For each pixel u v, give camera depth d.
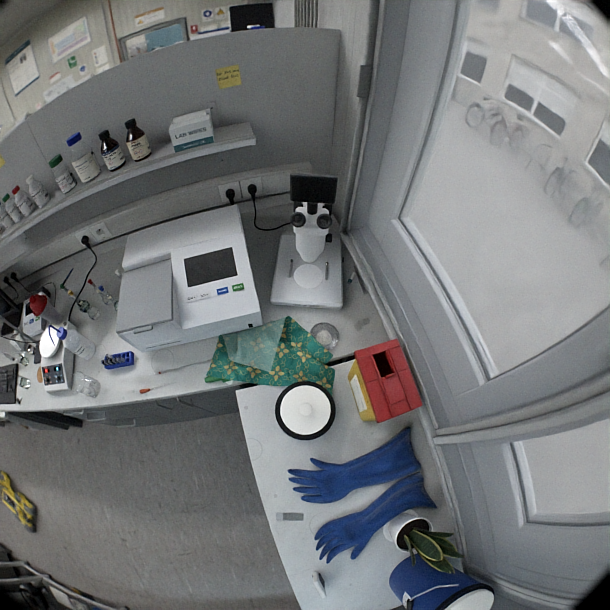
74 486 1.066
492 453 0.303
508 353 0.288
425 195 0.409
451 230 0.369
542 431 0.204
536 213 0.202
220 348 0.786
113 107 0.543
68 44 1.213
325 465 0.587
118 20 1.358
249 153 0.889
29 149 0.467
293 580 0.413
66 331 0.633
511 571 0.151
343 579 0.410
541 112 0.137
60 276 0.949
